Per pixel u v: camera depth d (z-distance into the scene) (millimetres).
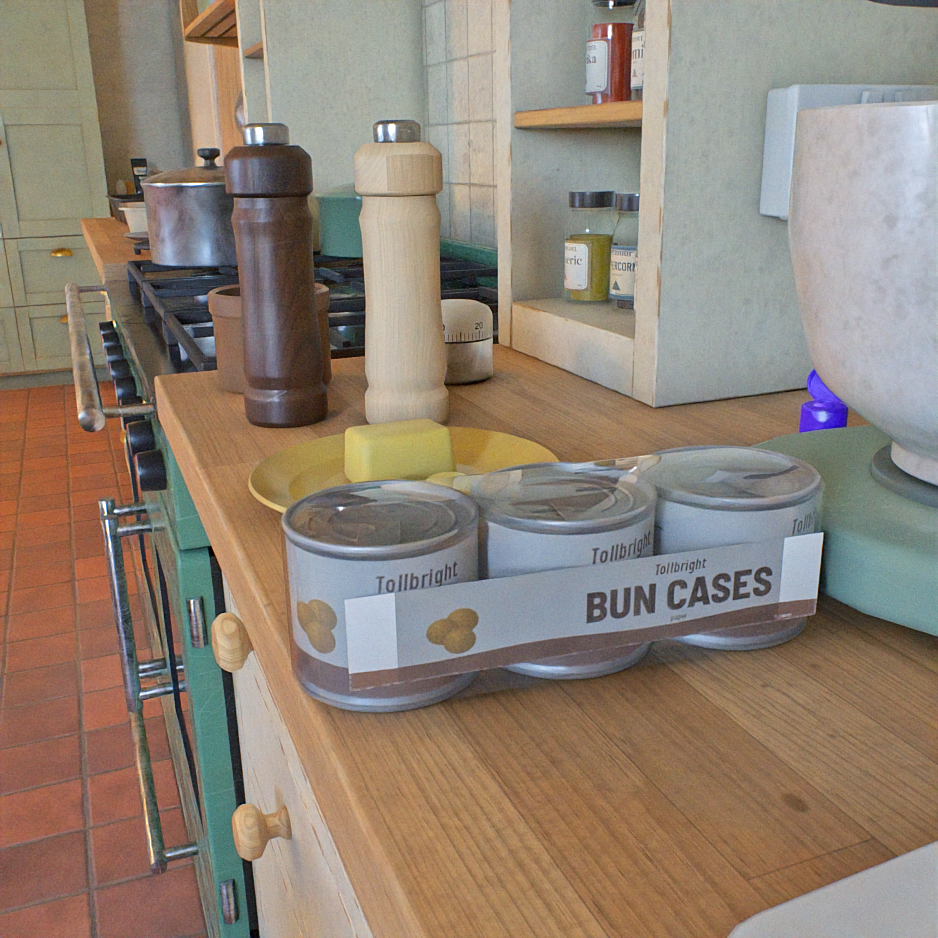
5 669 2225
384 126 620
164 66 5285
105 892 1545
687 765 302
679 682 349
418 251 635
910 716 326
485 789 293
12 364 4835
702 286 698
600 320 809
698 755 307
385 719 330
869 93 654
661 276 683
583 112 756
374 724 327
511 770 302
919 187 339
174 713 1395
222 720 978
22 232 4689
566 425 674
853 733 317
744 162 682
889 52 701
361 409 726
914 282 349
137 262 1741
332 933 604
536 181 895
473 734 321
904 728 319
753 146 681
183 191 1514
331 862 575
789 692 341
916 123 335
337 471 566
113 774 1840
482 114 1634
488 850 267
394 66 1842
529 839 271
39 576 2716
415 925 243
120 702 2083
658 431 656
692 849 266
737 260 703
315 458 577
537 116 828
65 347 4910
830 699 337
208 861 1078
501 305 939
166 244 1554
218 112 4167
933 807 281
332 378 827
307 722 343
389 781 297
